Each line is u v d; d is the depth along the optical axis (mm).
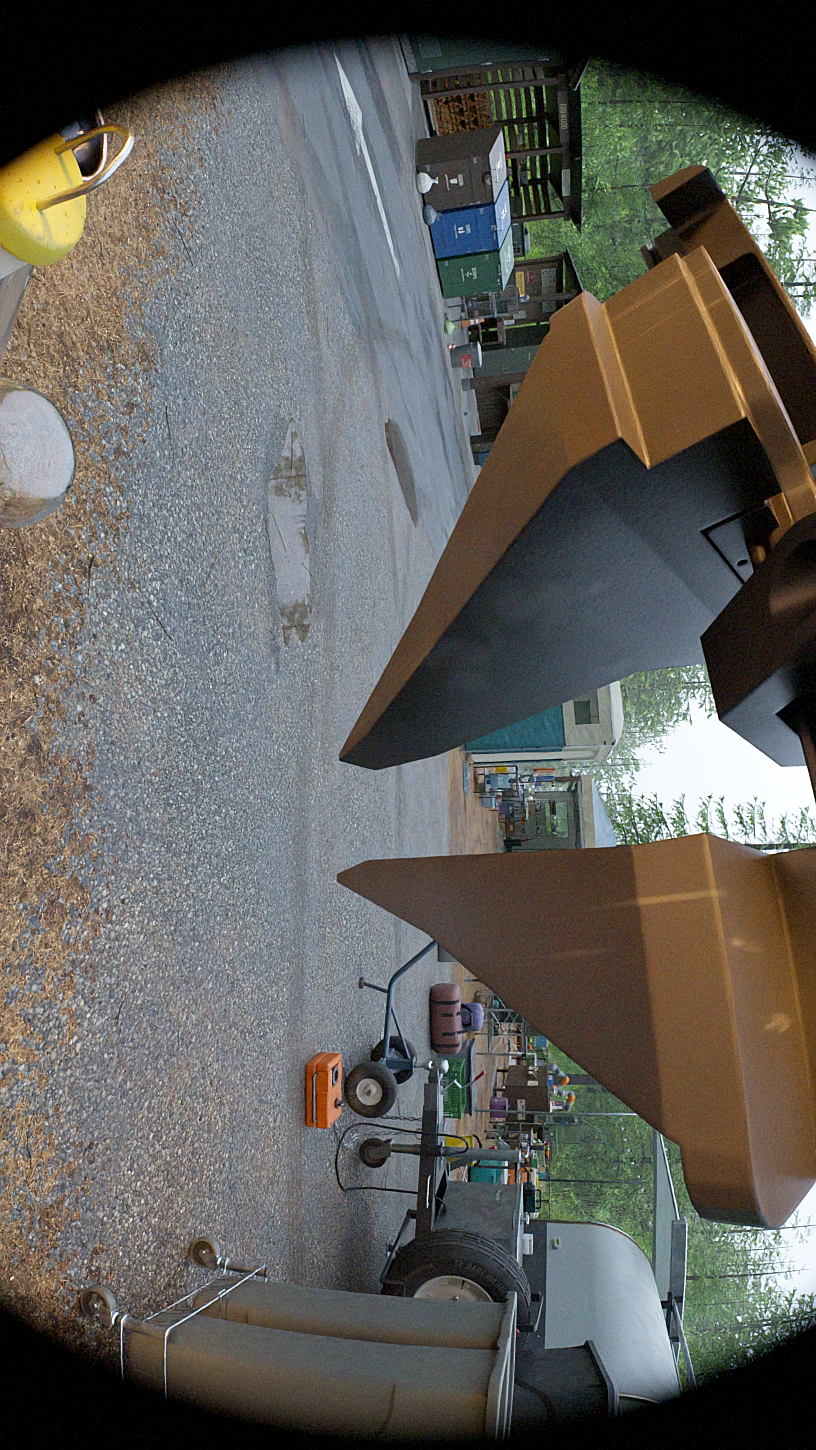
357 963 3160
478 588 77
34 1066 1079
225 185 1946
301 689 2570
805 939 52
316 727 2726
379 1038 3499
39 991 1116
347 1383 942
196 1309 1147
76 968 1223
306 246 2802
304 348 2756
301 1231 2215
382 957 3659
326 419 3055
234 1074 1837
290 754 2421
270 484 2336
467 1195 2969
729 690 61
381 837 3770
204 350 1839
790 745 72
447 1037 4974
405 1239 3824
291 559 2523
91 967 1268
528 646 91
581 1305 2588
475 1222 2706
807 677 55
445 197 7068
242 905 1970
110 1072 1287
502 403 11513
